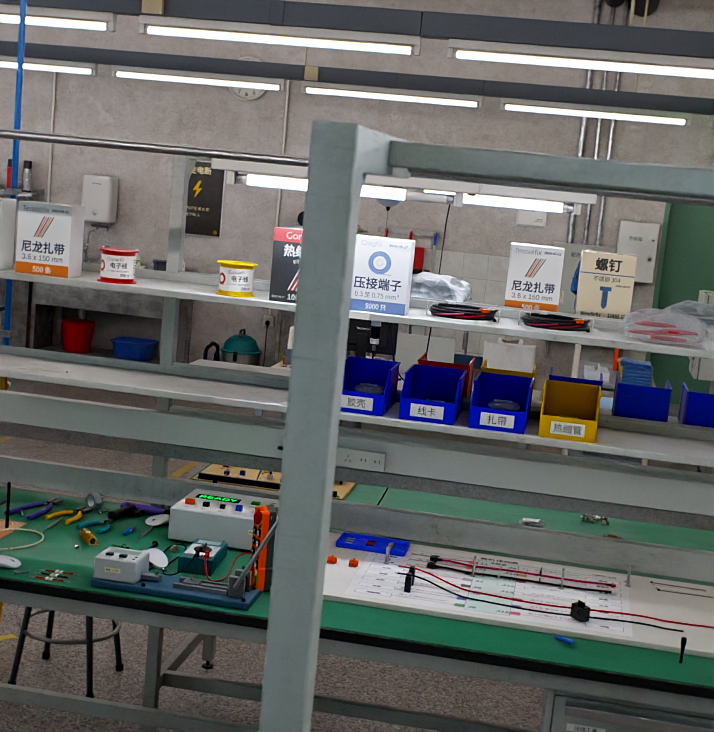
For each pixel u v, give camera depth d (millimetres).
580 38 5222
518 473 3644
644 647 3080
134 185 10675
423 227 10294
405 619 3123
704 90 9767
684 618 3285
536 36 5252
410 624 3091
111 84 10589
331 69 8606
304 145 10373
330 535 3732
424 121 10175
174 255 3844
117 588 3130
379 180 3326
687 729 2922
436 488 3703
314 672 1142
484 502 4441
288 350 7273
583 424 3369
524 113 10029
